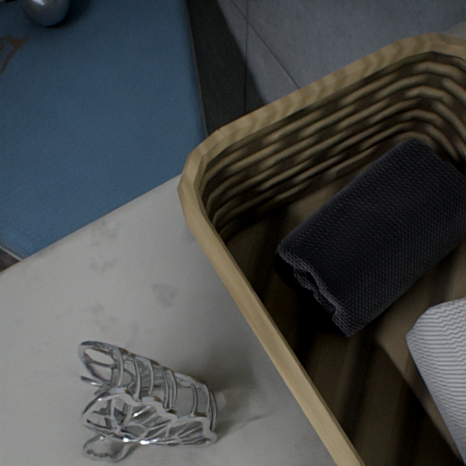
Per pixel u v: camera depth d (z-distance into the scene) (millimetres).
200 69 1013
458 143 430
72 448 409
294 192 440
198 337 426
